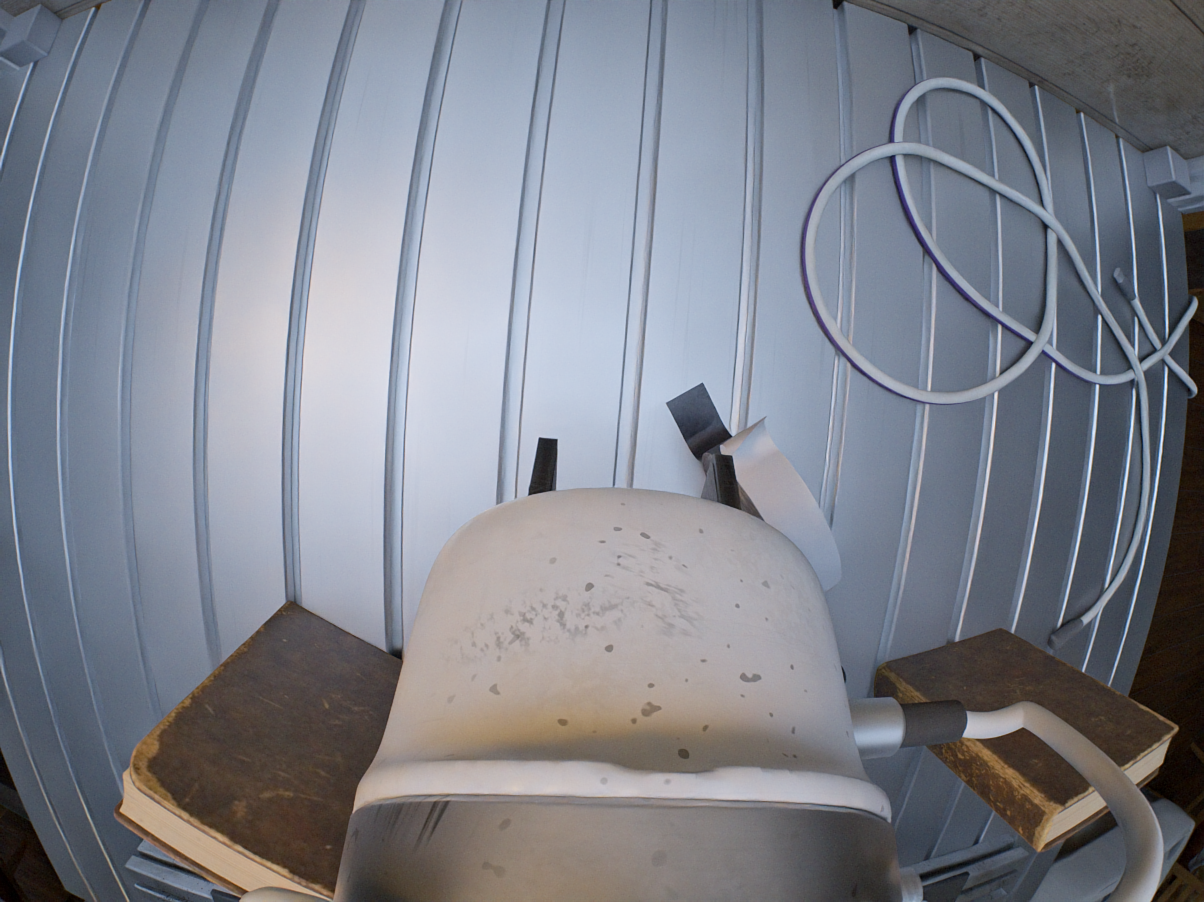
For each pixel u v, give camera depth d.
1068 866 0.577
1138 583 0.384
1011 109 0.319
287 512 0.305
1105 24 0.212
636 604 0.078
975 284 0.329
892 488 0.337
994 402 0.341
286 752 0.194
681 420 0.317
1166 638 1.486
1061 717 0.240
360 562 0.308
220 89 0.264
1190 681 1.569
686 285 0.310
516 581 0.083
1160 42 0.195
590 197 0.299
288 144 0.275
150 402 0.282
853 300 0.321
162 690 0.301
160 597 0.295
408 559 0.310
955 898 0.346
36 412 0.270
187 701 0.183
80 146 0.252
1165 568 1.433
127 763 0.303
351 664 0.282
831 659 0.084
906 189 0.309
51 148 0.247
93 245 0.264
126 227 0.267
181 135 0.264
